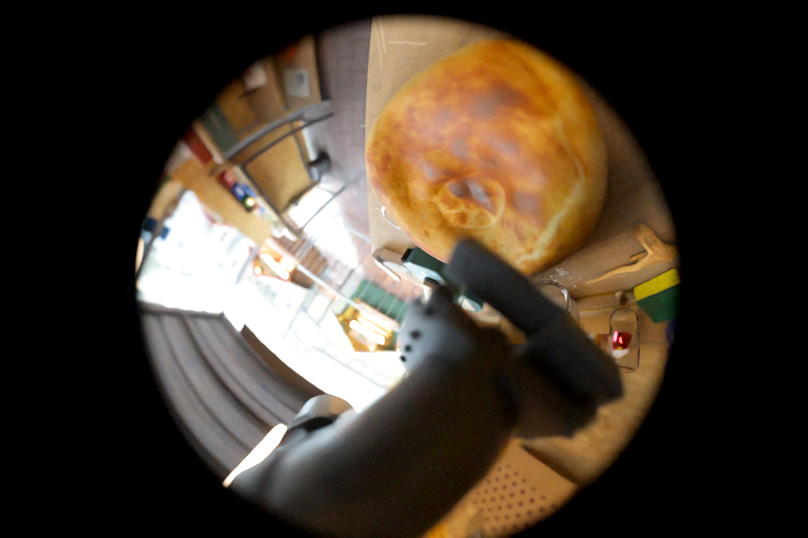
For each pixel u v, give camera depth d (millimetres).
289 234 1041
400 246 298
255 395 532
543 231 71
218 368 409
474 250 50
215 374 346
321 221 2681
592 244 70
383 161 96
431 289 51
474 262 52
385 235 287
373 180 118
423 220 153
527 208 70
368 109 72
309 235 4405
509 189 76
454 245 56
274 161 691
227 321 842
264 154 555
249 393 503
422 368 50
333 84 309
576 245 59
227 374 456
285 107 354
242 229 784
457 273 60
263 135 404
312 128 685
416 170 105
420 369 50
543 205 58
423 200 134
